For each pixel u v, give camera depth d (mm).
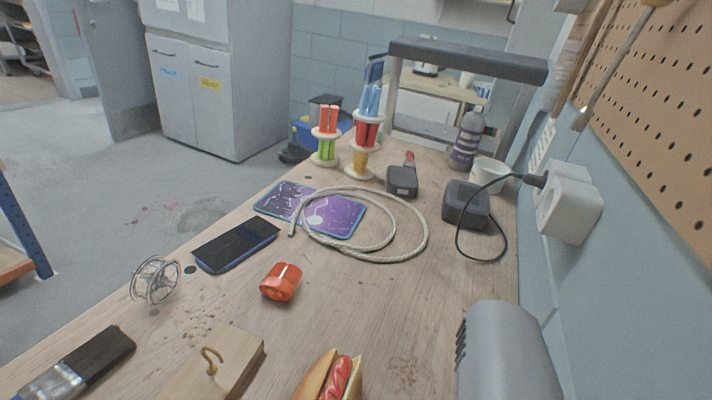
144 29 2566
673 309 222
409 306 488
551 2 1021
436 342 441
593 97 350
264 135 2803
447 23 2185
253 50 2340
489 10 2059
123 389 344
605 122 374
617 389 249
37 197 1936
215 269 487
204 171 2444
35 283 1442
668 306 227
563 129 621
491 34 2109
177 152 2643
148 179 2251
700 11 275
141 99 2718
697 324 203
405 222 676
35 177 2102
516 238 681
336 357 378
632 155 291
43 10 2886
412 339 440
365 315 464
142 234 1782
